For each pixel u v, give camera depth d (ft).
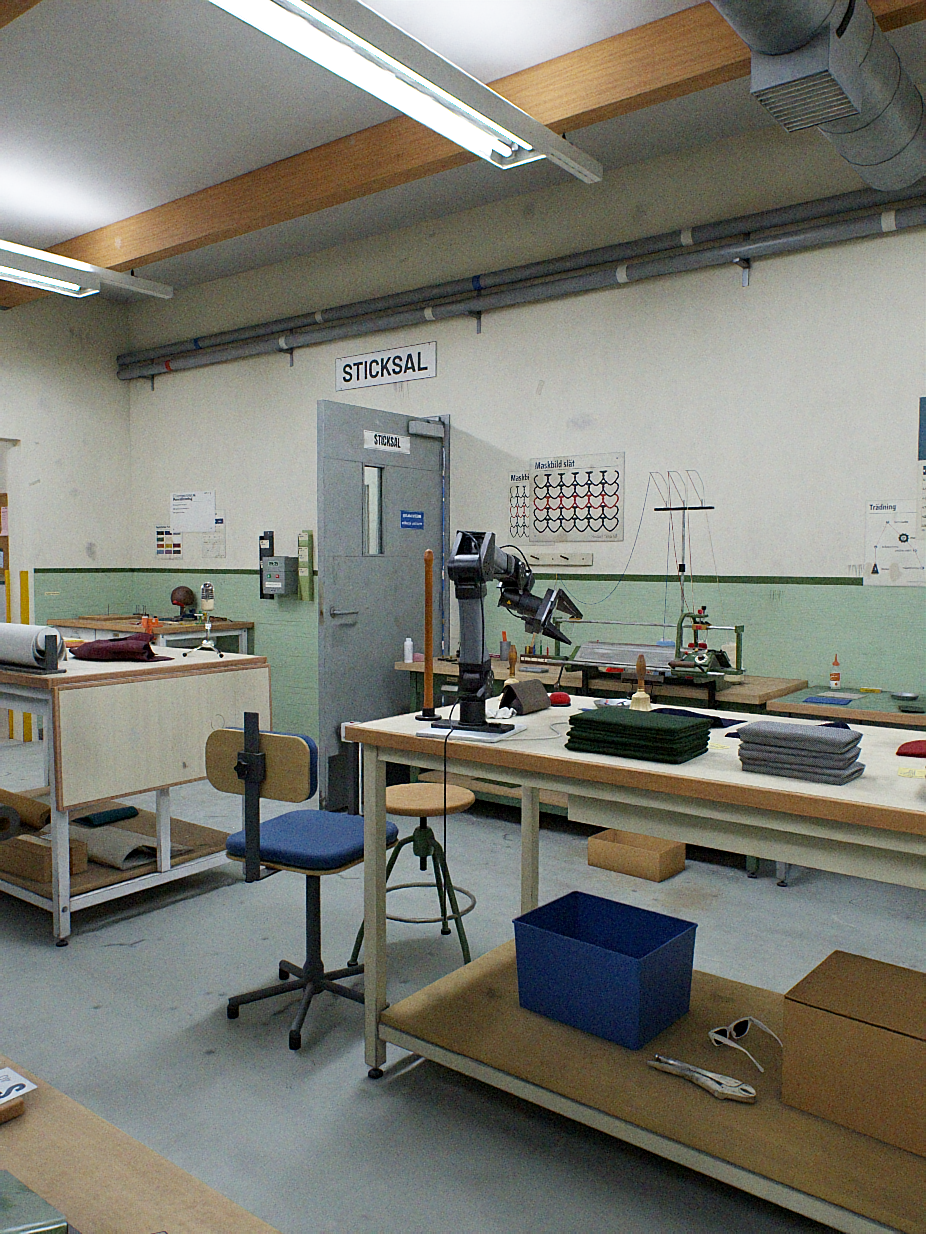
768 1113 6.267
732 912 11.354
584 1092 6.509
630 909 8.049
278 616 20.545
